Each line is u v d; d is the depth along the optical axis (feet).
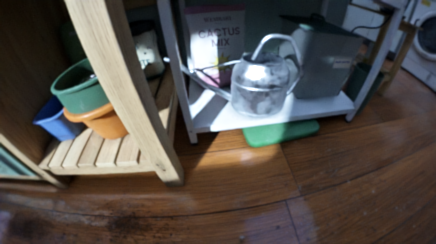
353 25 5.172
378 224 1.009
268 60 1.695
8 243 0.762
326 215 1.176
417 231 0.831
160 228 1.183
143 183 1.491
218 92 1.693
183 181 1.480
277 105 1.612
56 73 1.403
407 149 1.527
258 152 1.723
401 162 1.411
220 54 1.793
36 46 1.069
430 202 0.970
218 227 1.198
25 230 0.935
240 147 1.783
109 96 0.701
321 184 1.395
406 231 0.874
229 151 1.751
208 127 1.657
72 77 1.095
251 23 2.189
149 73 1.918
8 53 0.753
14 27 0.760
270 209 1.282
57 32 1.342
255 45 2.450
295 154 1.673
